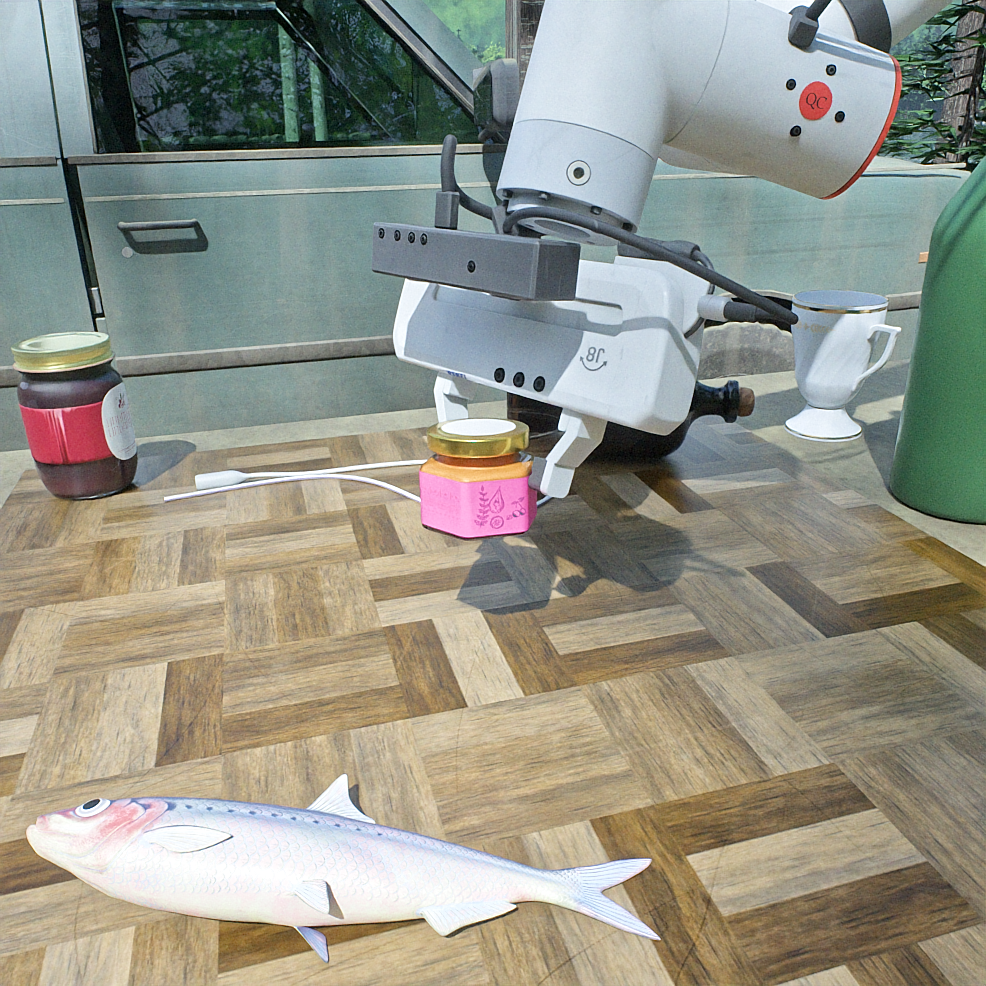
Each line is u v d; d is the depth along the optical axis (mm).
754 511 674
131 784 404
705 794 391
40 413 678
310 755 420
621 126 423
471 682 473
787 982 305
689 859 356
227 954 319
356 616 540
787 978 306
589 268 428
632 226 451
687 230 2391
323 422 908
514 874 336
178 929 330
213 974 312
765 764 408
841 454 791
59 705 461
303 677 481
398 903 320
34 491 742
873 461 773
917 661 483
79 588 581
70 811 340
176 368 2148
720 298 390
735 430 852
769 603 545
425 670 485
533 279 377
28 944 325
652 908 334
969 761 407
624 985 305
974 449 625
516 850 363
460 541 635
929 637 505
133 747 429
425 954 318
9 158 1905
